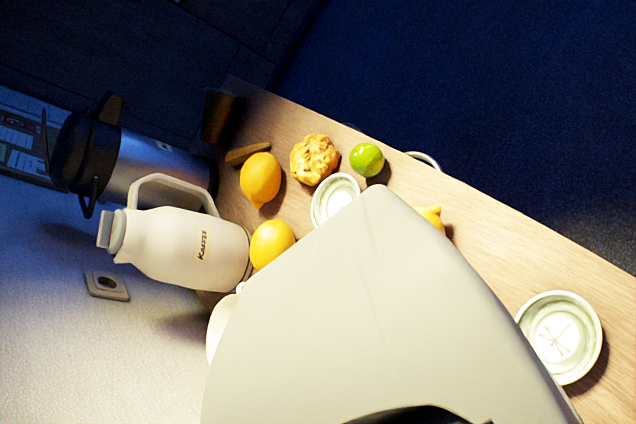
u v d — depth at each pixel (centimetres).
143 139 78.8
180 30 189.5
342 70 207.8
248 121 88.2
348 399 7.6
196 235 66.0
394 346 7.6
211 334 58.0
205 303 82.4
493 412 6.0
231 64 214.9
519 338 6.5
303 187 70.6
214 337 58.1
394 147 172.8
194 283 68.4
